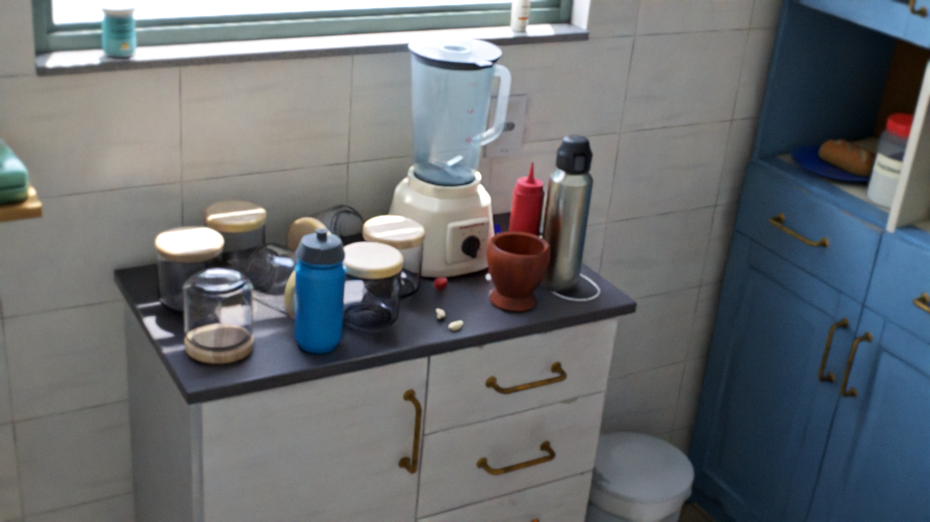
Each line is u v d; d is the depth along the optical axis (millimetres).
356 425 1775
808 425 2427
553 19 2188
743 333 2569
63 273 1854
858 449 2321
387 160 2074
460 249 1946
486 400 1891
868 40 2500
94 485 2049
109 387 1983
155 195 1878
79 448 2003
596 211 2380
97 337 1932
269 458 1717
